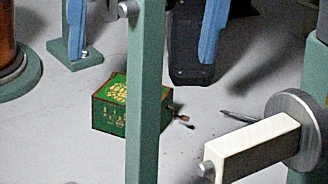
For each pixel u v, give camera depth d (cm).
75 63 95.4
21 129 86.4
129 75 65.7
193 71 93.2
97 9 108.9
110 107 84.6
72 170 81.2
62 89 92.9
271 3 112.3
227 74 96.9
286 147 60.0
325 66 64.0
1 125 86.8
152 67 64.6
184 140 86.0
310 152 60.0
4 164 81.5
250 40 103.7
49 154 83.1
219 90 94.0
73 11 77.3
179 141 85.8
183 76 93.5
